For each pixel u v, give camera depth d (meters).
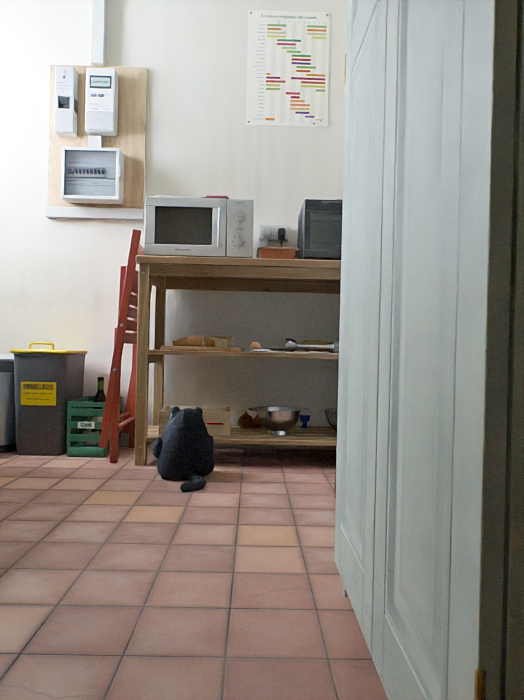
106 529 1.419
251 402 2.653
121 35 2.638
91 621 0.944
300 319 2.654
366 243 0.846
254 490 1.846
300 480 2.003
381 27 0.762
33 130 2.635
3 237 2.635
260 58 2.642
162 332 2.570
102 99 2.560
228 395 2.651
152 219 2.239
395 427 0.652
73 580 1.107
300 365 2.655
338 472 1.044
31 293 2.638
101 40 2.592
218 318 2.649
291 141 2.649
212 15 2.642
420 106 0.579
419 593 0.545
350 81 1.011
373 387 0.760
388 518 0.660
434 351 0.517
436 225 0.519
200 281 2.587
